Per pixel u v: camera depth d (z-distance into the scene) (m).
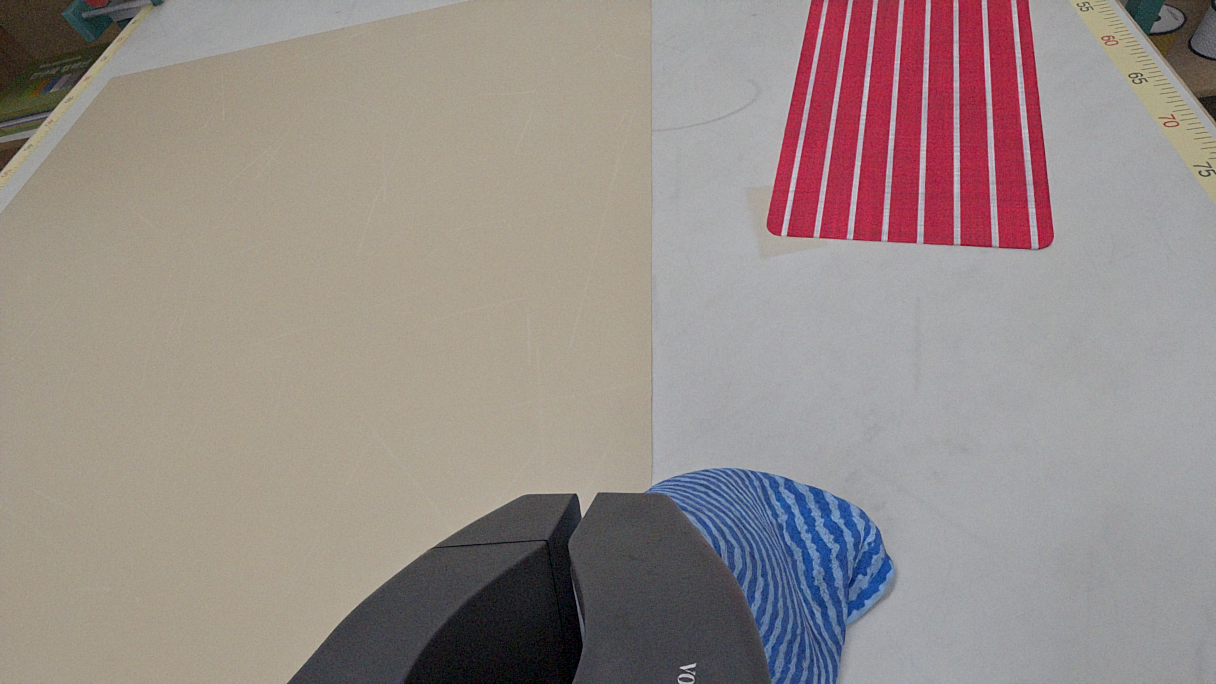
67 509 0.455
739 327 0.418
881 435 0.357
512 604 0.107
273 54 0.803
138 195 0.680
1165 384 0.339
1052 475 0.325
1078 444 0.331
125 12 1.044
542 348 0.442
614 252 0.479
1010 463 0.333
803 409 0.376
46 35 1.601
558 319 0.454
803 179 0.478
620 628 0.087
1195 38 1.288
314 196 0.607
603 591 0.096
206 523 0.422
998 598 0.300
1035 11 0.531
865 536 0.311
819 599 0.296
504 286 0.484
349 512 0.402
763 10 0.621
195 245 0.605
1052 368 0.357
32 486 0.475
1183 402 0.331
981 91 0.489
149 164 0.713
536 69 0.647
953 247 0.417
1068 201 0.417
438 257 0.519
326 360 0.482
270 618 0.374
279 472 0.432
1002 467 0.333
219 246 0.595
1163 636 0.279
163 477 0.452
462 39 0.717
